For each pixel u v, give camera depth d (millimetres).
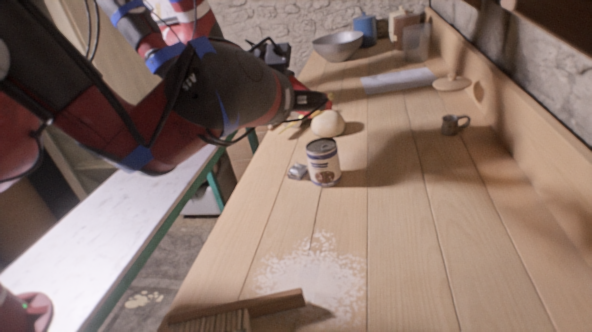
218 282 594
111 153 354
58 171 2961
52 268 735
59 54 320
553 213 573
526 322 432
